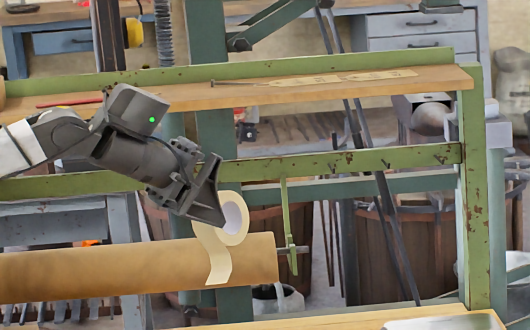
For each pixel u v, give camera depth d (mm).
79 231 3320
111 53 3062
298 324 2188
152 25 6312
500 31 6454
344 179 3470
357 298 4000
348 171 2113
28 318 3469
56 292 2039
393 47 5785
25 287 2029
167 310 4487
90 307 3461
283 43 6391
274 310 3843
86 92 2050
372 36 5762
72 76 2047
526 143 6224
